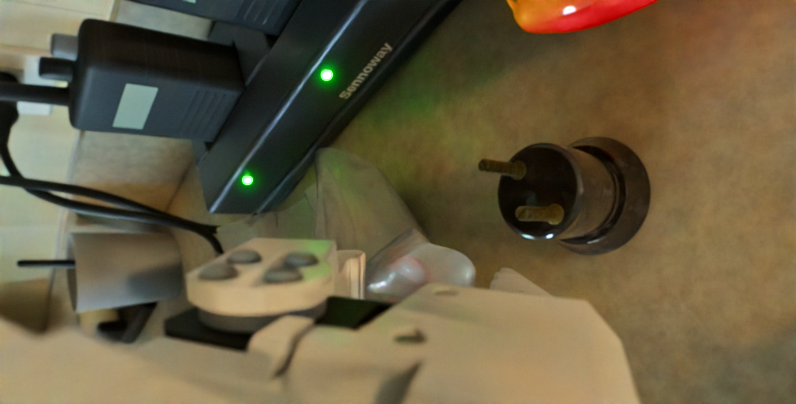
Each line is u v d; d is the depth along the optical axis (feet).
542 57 0.593
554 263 0.601
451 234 0.721
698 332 0.483
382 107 0.816
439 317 0.216
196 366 0.196
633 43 0.510
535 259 0.620
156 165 1.415
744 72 0.433
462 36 0.682
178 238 1.606
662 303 0.509
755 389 0.444
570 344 0.190
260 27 0.740
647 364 0.524
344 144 0.900
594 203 0.459
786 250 0.420
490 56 0.650
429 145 0.743
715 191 0.463
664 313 0.508
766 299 0.435
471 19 0.669
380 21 0.649
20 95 0.724
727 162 0.453
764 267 0.435
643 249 0.520
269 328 0.204
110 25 0.725
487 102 0.659
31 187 0.924
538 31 0.466
